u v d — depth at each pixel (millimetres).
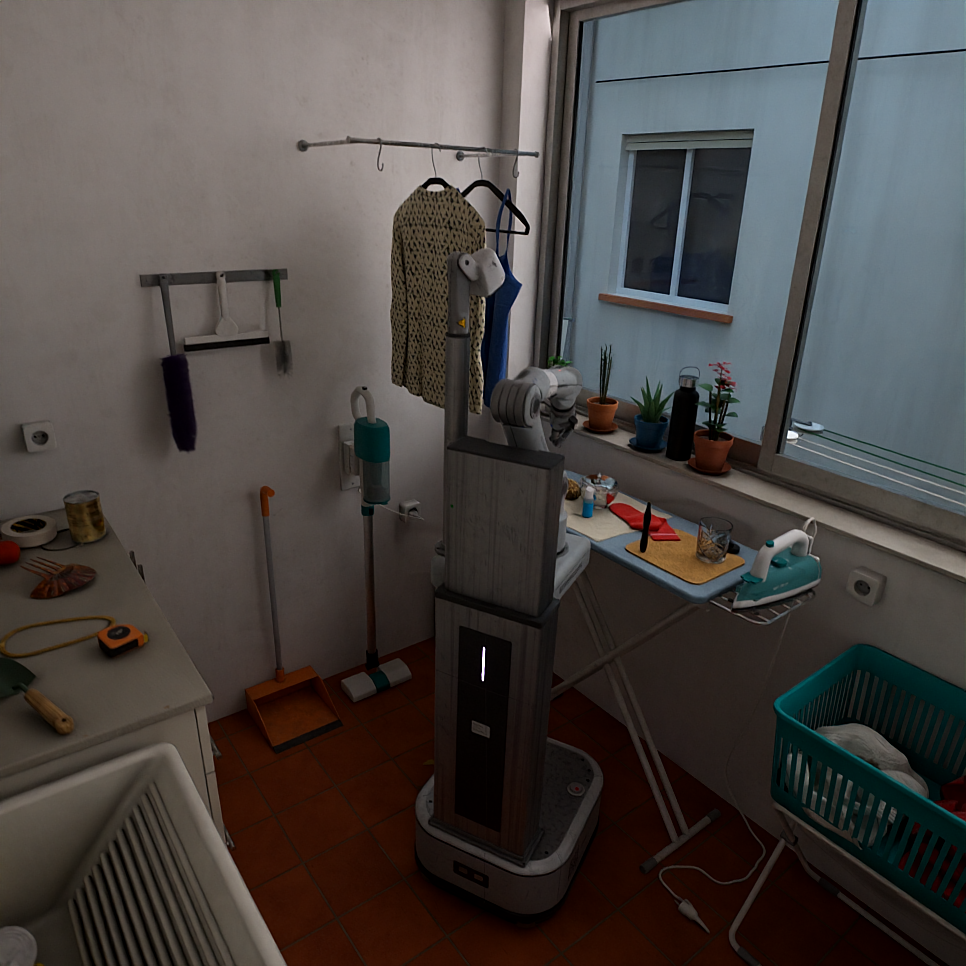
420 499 2728
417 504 2674
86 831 1140
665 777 2094
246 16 1844
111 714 1198
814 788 1590
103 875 1130
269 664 2547
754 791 2119
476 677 1578
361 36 2041
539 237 2547
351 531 2581
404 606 2853
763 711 2037
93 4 1637
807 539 1679
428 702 2616
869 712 1774
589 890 1912
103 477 2001
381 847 2022
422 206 2002
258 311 2121
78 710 1204
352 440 2446
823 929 1814
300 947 1734
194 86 1825
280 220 2074
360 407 2440
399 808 2155
